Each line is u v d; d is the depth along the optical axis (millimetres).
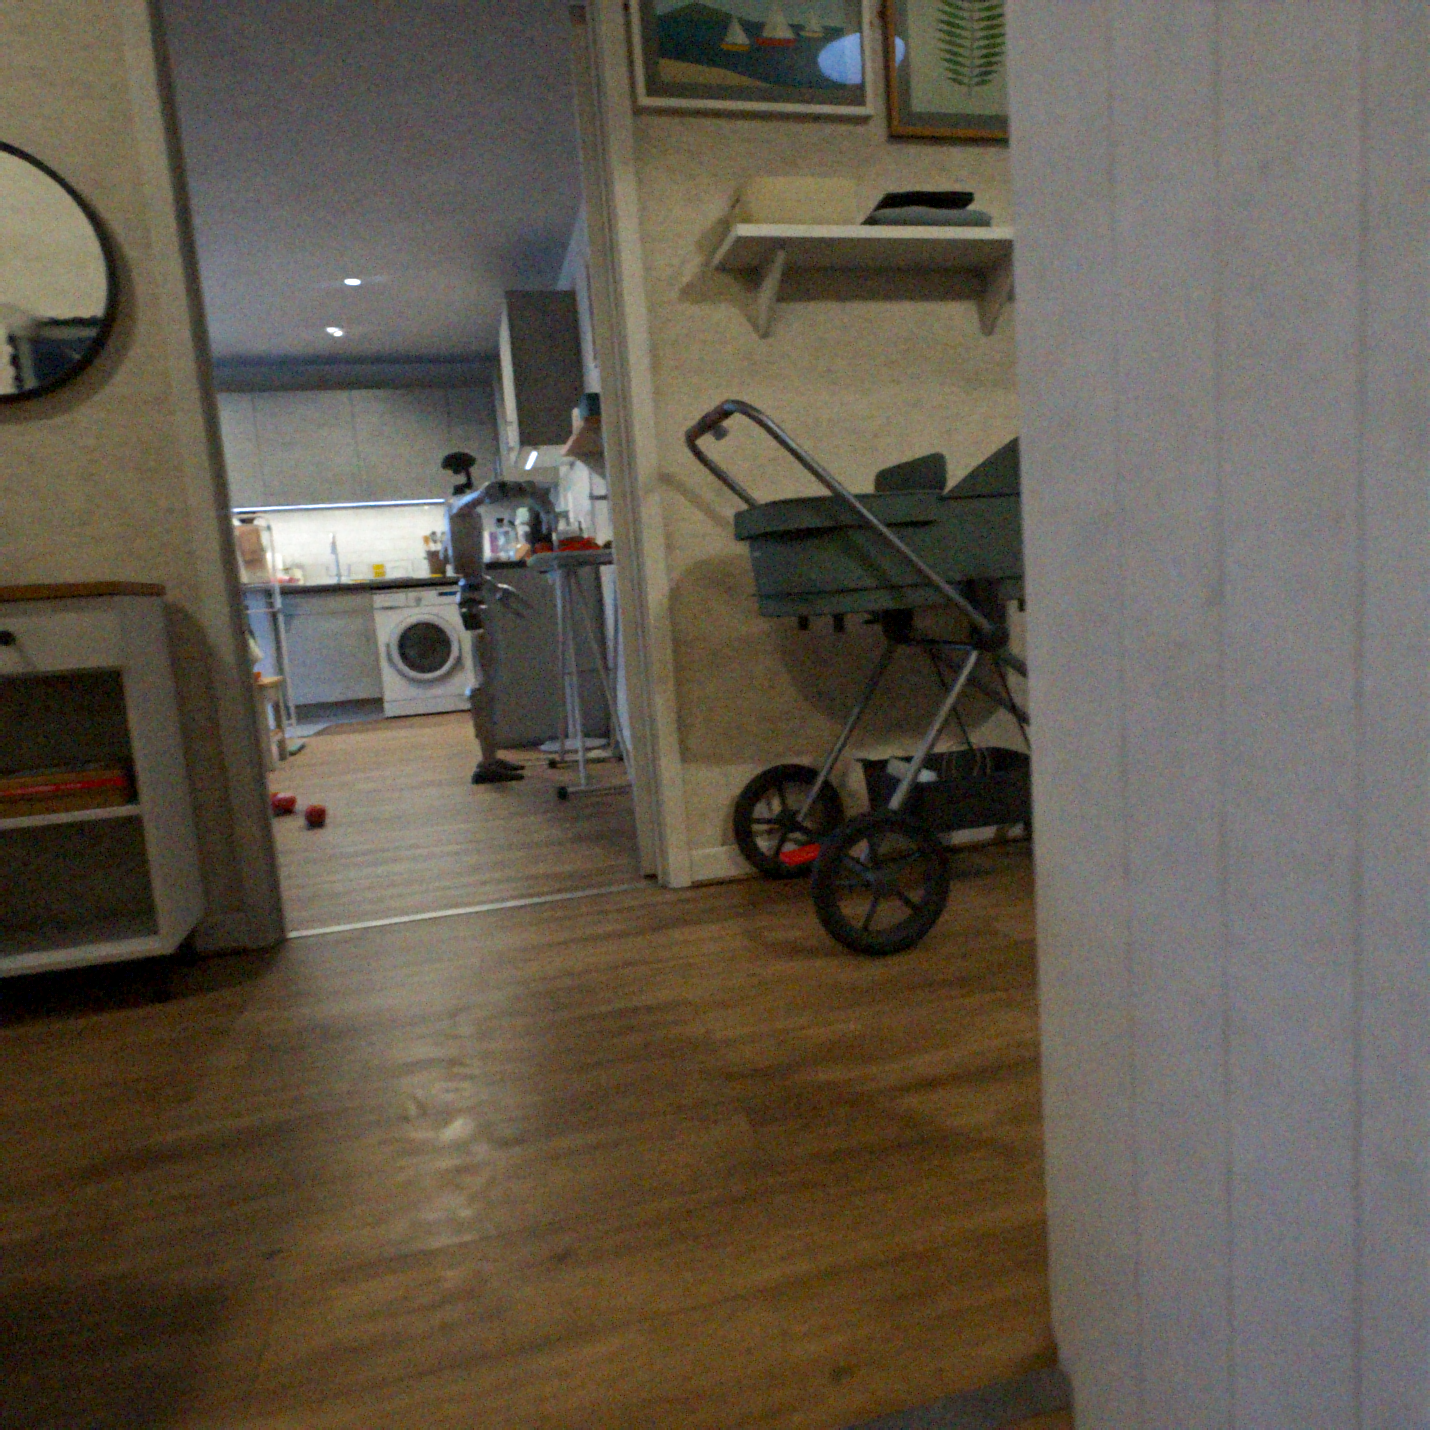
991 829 2668
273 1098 1543
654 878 2573
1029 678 874
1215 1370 647
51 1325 1076
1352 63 457
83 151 2027
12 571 2070
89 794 1903
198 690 2177
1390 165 443
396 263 5055
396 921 2367
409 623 6728
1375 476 465
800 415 2442
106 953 1922
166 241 2065
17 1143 1466
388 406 6827
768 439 2429
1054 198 695
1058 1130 880
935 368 2514
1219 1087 615
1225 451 558
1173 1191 672
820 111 2357
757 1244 1120
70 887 2130
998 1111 1357
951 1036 1585
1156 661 634
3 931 2108
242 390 6898
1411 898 468
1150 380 614
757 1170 1261
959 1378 916
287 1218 1233
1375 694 477
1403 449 450
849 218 2222
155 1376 991
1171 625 617
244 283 5197
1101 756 704
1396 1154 491
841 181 2201
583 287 4645
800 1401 903
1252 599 548
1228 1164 617
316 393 6710
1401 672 462
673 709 2424
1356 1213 521
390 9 2923
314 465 6751
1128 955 697
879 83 2407
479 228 4663
